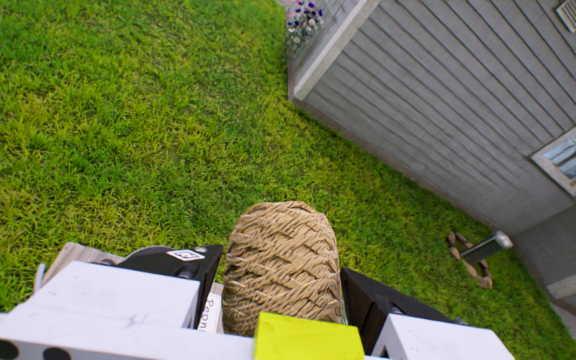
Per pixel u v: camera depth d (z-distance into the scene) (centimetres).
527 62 288.7
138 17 237.5
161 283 9.8
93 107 155.4
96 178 127.4
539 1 253.3
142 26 234.6
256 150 213.7
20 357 7.2
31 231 101.9
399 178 371.0
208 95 229.3
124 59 190.7
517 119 332.9
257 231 17.1
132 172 143.3
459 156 366.3
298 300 14.9
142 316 8.5
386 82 298.3
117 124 157.8
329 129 331.3
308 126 301.1
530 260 448.1
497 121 333.5
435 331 10.6
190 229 143.3
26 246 100.8
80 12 199.8
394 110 320.6
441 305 235.8
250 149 216.8
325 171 257.0
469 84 302.4
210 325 44.3
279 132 257.8
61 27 179.5
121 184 135.5
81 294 8.7
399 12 256.6
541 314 359.7
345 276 16.5
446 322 11.7
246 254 16.7
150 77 200.0
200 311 12.5
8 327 7.2
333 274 16.9
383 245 243.2
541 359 284.4
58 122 134.2
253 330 14.8
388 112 321.3
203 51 271.5
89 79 159.3
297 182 222.6
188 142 181.2
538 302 384.9
